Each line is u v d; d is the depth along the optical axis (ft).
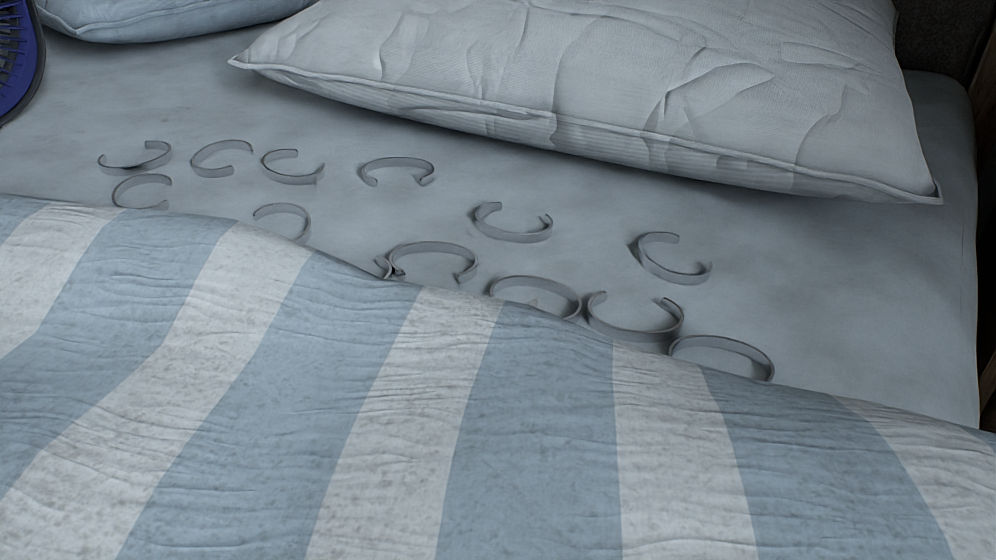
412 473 0.758
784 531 0.683
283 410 0.861
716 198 1.999
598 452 0.778
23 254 1.030
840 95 1.730
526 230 1.812
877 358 1.421
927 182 1.614
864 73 1.804
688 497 0.721
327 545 0.697
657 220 1.883
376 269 1.642
